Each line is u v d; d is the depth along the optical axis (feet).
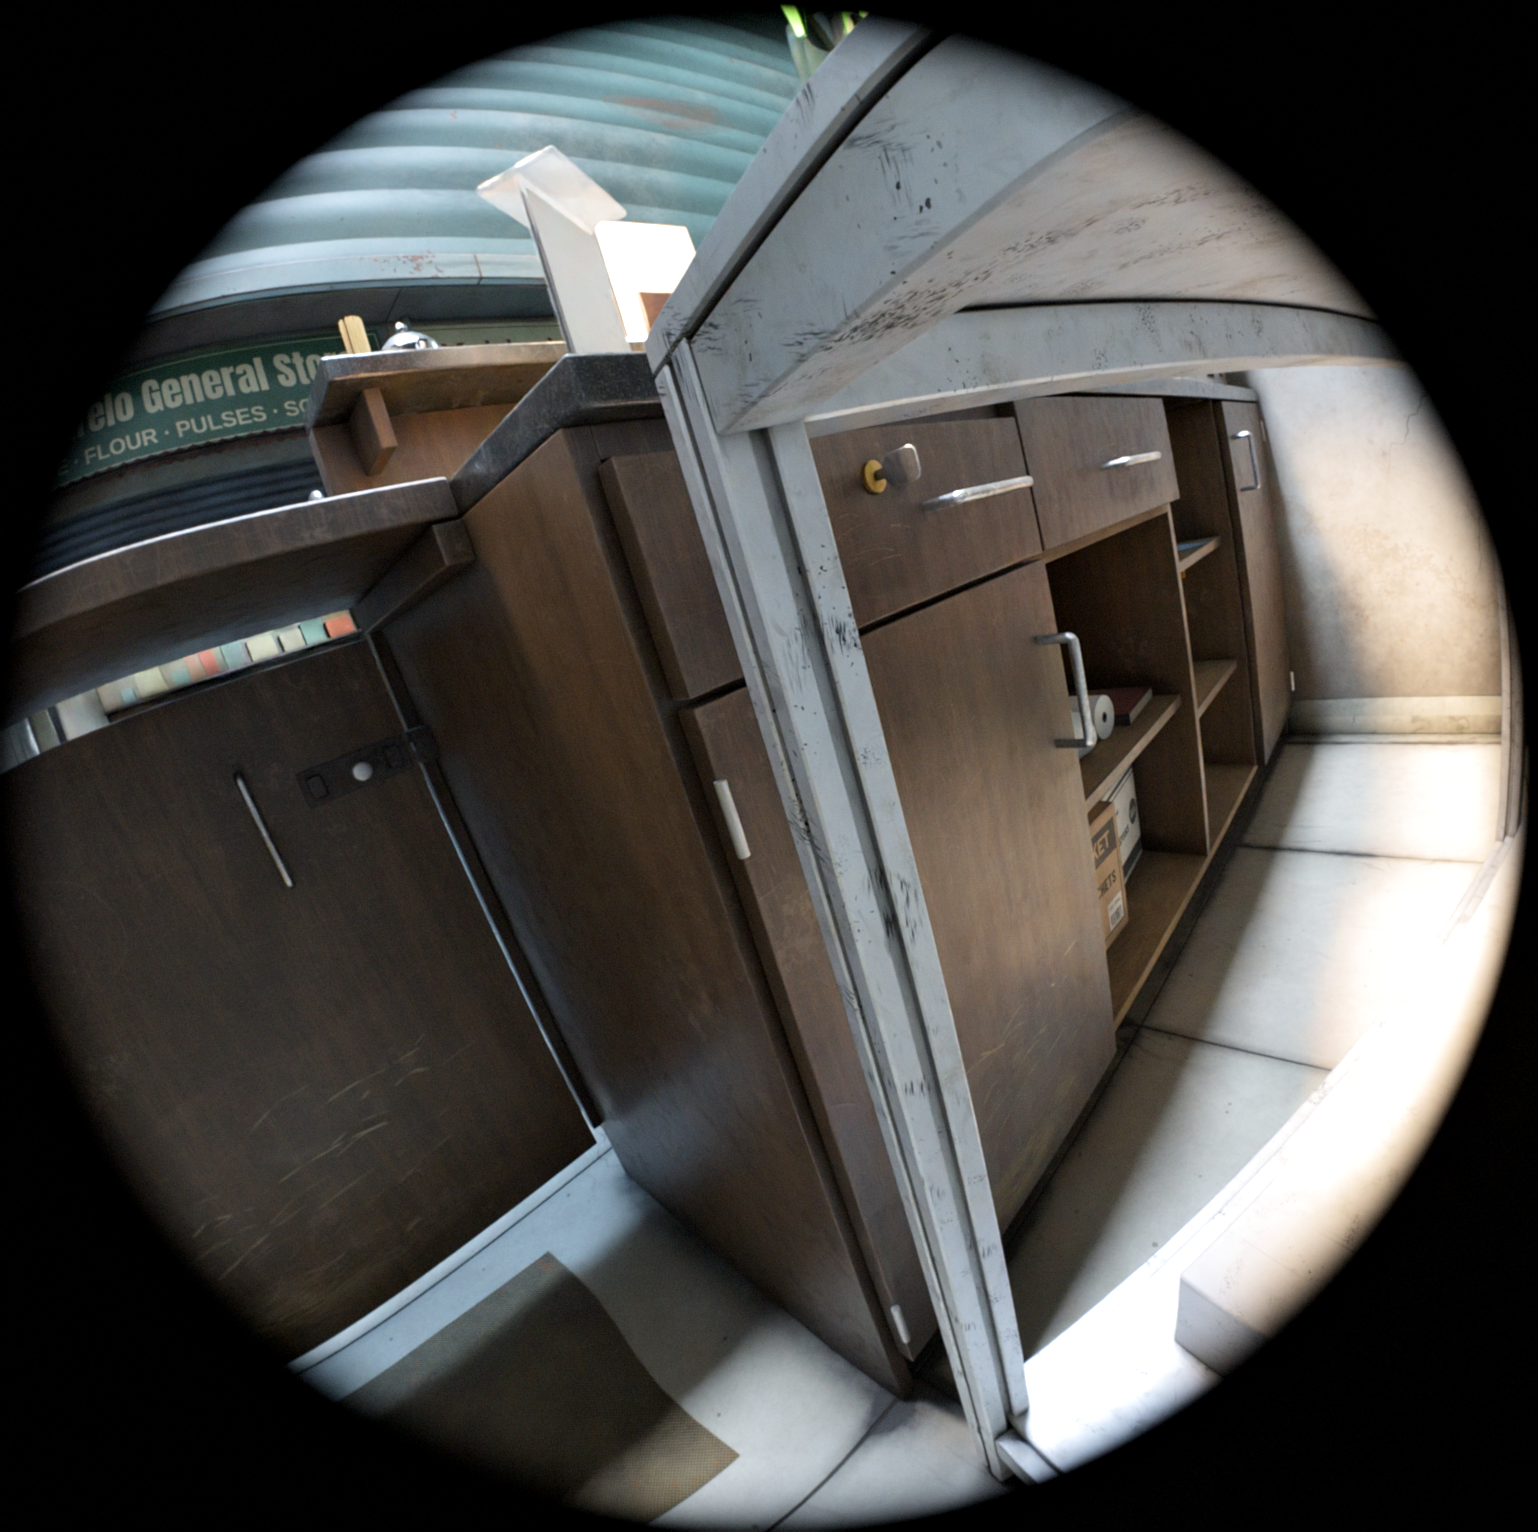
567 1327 2.458
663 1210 2.952
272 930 2.118
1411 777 4.302
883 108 0.376
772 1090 1.565
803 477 0.831
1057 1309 2.044
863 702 0.914
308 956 2.193
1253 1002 3.031
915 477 1.478
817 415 0.834
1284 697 5.171
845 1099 1.541
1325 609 5.051
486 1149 2.609
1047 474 2.173
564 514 1.215
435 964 2.488
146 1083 1.833
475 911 2.590
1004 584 1.977
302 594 1.764
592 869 1.820
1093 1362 1.478
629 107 3.569
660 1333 2.364
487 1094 2.617
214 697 1.997
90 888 1.754
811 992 1.457
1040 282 0.864
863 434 1.541
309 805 2.190
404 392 2.211
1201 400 3.744
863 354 0.600
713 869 1.354
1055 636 2.070
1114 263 0.835
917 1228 1.245
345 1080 2.263
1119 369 1.035
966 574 1.837
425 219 2.832
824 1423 1.898
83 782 1.743
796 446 0.821
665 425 1.256
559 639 1.422
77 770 1.731
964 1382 1.405
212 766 1.997
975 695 1.876
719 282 0.634
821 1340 2.190
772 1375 2.107
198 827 1.971
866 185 0.422
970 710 1.860
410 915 2.427
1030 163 0.314
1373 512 4.516
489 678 1.808
